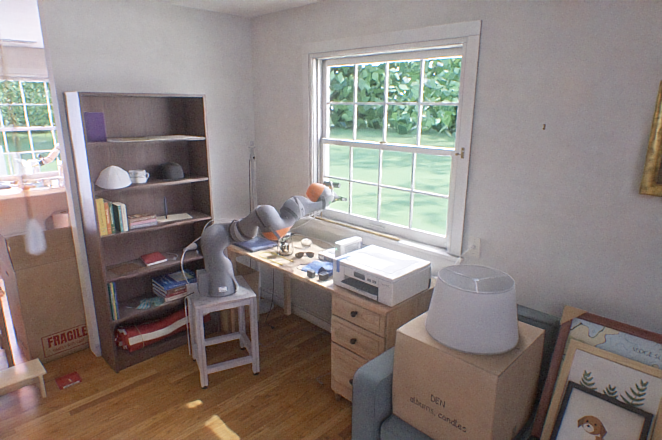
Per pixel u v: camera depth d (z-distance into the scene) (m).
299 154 3.349
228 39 3.380
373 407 1.903
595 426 1.628
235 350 3.196
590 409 1.660
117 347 3.065
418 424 1.835
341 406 2.612
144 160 3.058
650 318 1.893
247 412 2.557
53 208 5.994
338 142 3.108
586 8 1.856
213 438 2.357
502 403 1.608
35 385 2.787
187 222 3.082
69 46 2.644
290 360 3.076
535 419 1.809
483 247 2.394
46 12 2.532
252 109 3.653
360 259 2.446
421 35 2.411
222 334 3.416
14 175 5.654
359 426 1.971
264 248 3.081
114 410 2.566
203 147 3.106
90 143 2.545
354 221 3.136
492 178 2.287
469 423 1.650
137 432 2.396
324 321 3.477
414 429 1.847
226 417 2.515
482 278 1.923
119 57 2.853
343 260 2.431
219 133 3.475
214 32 3.287
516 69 2.103
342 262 2.412
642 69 1.758
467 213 2.426
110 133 2.867
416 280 2.336
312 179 3.281
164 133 3.124
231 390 2.751
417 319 1.922
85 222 2.797
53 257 2.932
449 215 2.510
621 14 1.774
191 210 3.370
